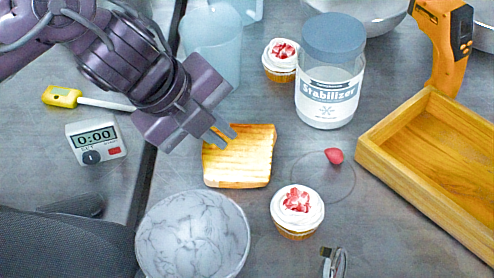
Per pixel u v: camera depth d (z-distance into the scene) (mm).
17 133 793
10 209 682
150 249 624
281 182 717
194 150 758
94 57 492
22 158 762
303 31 686
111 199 711
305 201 644
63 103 813
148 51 507
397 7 907
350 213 682
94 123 699
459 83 770
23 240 643
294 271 634
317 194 658
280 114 796
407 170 659
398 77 835
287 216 628
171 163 745
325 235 663
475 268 628
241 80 845
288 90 827
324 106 729
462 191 684
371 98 809
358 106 799
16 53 457
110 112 812
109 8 840
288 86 832
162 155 755
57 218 671
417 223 669
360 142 696
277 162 739
